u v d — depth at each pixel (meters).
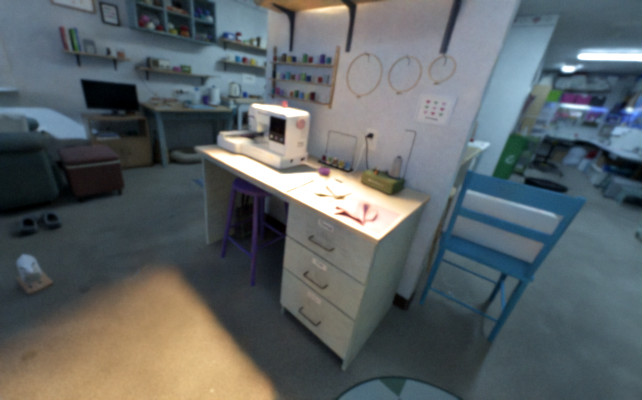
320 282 1.054
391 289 1.304
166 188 2.600
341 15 1.326
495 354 1.273
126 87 2.703
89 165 2.088
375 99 1.304
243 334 1.216
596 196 4.196
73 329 1.144
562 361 1.280
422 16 1.081
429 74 1.084
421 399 1.038
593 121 6.535
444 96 1.077
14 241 1.625
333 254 0.966
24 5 2.237
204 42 3.243
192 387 0.987
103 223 1.915
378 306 1.195
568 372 1.228
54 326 1.146
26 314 1.183
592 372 1.243
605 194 4.289
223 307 1.345
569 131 6.934
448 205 1.906
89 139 2.668
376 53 1.248
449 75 1.063
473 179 1.160
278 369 1.086
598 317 1.598
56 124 2.642
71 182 2.042
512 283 1.815
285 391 1.012
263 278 1.576
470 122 1.050
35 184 1.873
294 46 1.581
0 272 1.388
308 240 1.045
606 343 1.416
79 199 2.142
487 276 1.857
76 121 2.752
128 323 1.200
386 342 1.265
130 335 1.148
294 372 1.082
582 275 2.010
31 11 2.277
